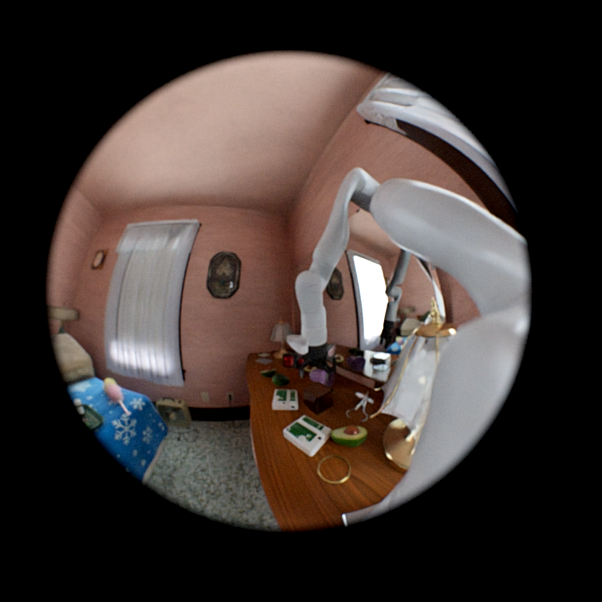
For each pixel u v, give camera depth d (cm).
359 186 18.7
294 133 47.1
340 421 21.6
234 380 87.8
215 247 108.0
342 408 27.1
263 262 125.1
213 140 41.5
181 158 44.8
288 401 32.2
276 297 122.2
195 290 92.9
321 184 74.7
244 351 98.6
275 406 30.2
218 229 112.7
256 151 61.1
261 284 119.2
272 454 12.5
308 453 12.3
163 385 57.8
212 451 32.9
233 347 95.8
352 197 22.4
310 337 28.8
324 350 29.6
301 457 11.7
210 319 93.5
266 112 28.5
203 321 90.5
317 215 83.4
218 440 45.4
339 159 50.7
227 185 91.2
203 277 98.1
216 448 36.7
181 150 37.9
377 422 16.8
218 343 91.5
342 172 51.5
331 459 10.1
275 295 122.3
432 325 11.6
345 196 20.3
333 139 47.8
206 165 62.1
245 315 106.7
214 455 30.0
